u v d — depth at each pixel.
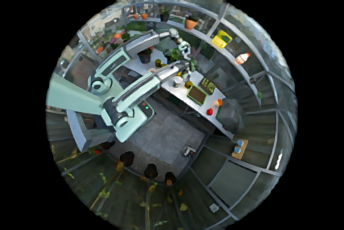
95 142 0.254
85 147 0.167
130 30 1.633
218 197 0.422
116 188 0.623
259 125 0.651
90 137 0.200
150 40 0.273
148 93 0.375
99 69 0.259
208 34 0.351
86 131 0.193
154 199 0.846
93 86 0.275
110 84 0.431
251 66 1.075
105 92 0.412
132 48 0.271
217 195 0.464
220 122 0.869
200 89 0.813
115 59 0.267
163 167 1.487
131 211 0.310
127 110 0.346
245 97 1.211
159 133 1.550
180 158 1.578
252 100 0.948
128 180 1.016
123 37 0.512
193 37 2.150
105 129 0.361
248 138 0.761
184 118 1.679
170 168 1.512
